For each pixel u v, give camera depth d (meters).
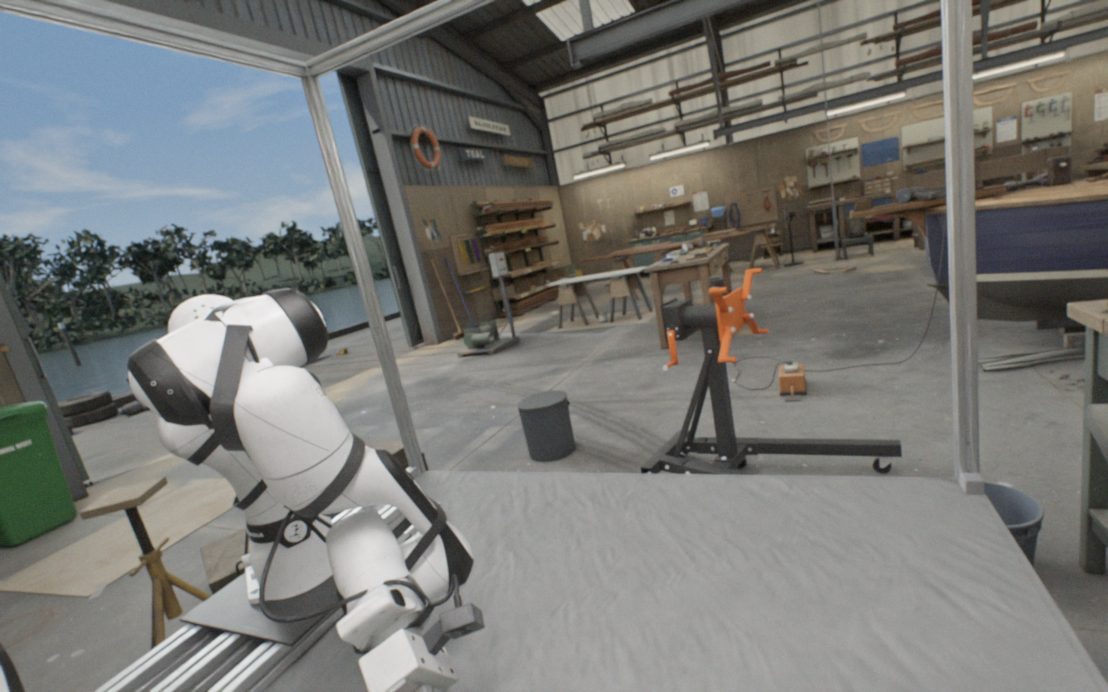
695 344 5.094
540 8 8.909
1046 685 0.568
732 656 0.683
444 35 9.105
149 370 0.567
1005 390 2.838
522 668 0.732
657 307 5.048
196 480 4.019
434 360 6.955
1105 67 8.315
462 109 9.667
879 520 0.892
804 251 10.668
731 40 10.492
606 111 11.271
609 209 12.242
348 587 0.650
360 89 7.451
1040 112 8.754
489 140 10.423
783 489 1.042
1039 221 2.849
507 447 3.443
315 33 6.845
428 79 8.601
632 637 0.747
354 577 0.650
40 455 3.523
